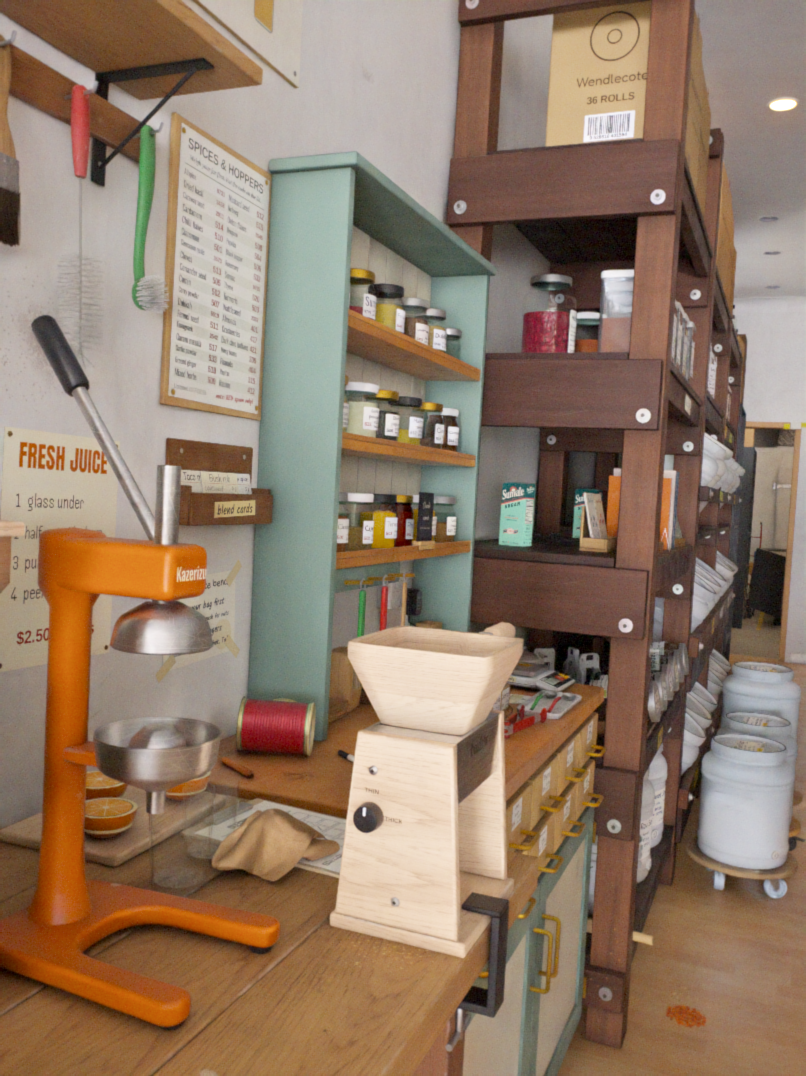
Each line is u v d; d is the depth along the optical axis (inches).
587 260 131.27
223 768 56.94
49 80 44.63
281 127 65.67
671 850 130.66
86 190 48.40
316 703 64.15
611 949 91.14
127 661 54.02
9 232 41.09
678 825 130.38
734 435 203.86
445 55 93.49
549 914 74.12
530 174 90.81
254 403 64.05
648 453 88.65
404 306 81.64
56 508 47.85
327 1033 29.91
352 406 70.57
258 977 33.13
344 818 51.13
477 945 36.53
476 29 93.88
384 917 36.30
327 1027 30.25
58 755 34.10
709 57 154.26
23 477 45.65
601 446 131.51
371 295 70.12
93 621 51.01
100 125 48.02
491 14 91.86
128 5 41.10
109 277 50.45
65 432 48.18
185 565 32.21
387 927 36.29
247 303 62.40
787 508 566.33
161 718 35.34
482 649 40.95
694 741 135.59
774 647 364.47
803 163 198.95
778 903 127.06
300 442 64.11
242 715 59.26
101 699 52.16
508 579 92.65
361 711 73.38
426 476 93.43
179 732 33.42
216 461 60.40
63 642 33.90
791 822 148.00
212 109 58.03
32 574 46.63
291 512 64.51
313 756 60.48
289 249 64.05
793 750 144.64
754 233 251.28
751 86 164.02
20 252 44.61
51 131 45.91
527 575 91.92
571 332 102.30
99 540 32.97
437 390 92.76
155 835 44.39
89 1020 29.93
